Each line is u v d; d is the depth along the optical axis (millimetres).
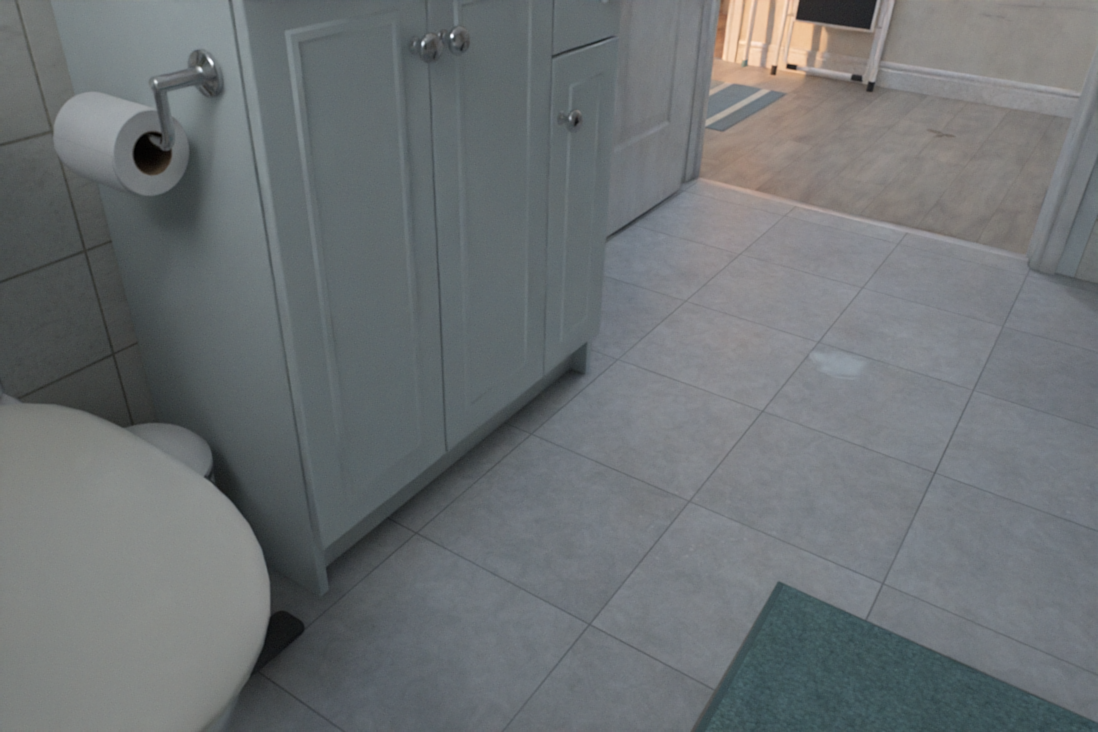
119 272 1146
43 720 534
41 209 1036
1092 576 1284
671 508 1390
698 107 2519
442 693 1091
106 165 860
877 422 1599
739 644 1165
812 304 1979
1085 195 2038
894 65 3530
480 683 1105
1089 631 1196
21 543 659
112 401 1198
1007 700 1088
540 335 1475
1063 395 1687
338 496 1153
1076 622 1209
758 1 3733
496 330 1351
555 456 1495
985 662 1149
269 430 1104
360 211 1018
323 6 882
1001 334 1882
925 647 1160
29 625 594
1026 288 2069
